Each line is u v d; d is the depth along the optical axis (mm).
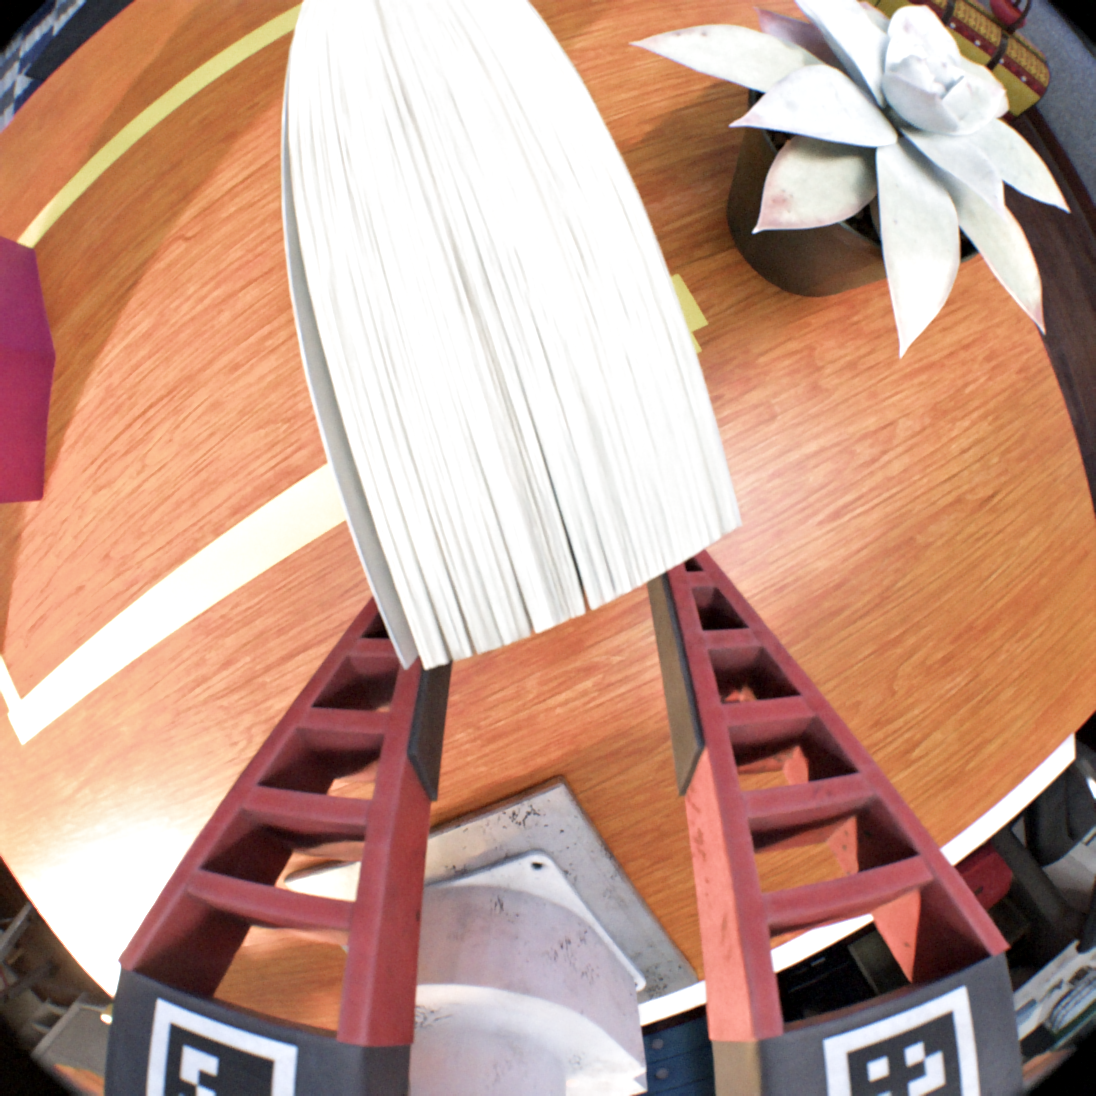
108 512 240
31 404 219
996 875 798
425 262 58
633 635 240
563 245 57
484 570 61
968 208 120
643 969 249
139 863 264
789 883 252
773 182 127
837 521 233
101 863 267
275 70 213
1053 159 882
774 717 66
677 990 251
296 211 57
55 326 230
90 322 230
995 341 221
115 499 239
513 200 57
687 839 250
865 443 229
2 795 268
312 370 61
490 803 249
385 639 79
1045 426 225
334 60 54
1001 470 228
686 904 254
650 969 249
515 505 60
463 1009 169
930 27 98
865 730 243
